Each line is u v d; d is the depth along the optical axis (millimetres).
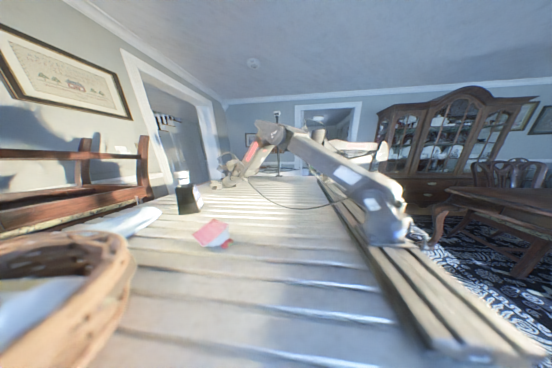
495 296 834
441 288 162
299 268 231
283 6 873
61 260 207
